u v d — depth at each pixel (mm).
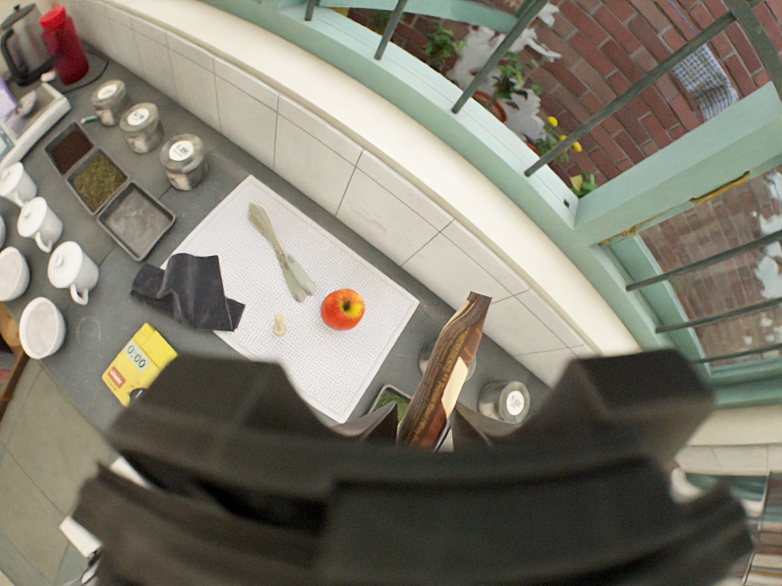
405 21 1160
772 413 290
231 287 436
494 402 496
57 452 724
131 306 368
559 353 491
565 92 1080
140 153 415
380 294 523
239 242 456
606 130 1105
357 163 388
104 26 313
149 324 365
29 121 271
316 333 468
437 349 123
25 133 272
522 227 415
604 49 810
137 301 374
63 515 632
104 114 363
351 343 484
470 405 537
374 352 494
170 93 445
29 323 257
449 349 112
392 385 495
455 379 110
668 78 721
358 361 481
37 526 523
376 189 414
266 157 483
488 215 394
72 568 538
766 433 283
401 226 454
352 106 361
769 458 277
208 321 395
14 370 653
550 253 426
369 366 485
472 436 83
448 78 1347
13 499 494
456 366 110
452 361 110
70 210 343
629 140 1061
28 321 255
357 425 84
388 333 511
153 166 424
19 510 493
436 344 134
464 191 389
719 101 481
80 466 764
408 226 445
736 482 242
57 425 761
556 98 1131
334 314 428
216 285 419
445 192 376
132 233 388
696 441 449
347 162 396
